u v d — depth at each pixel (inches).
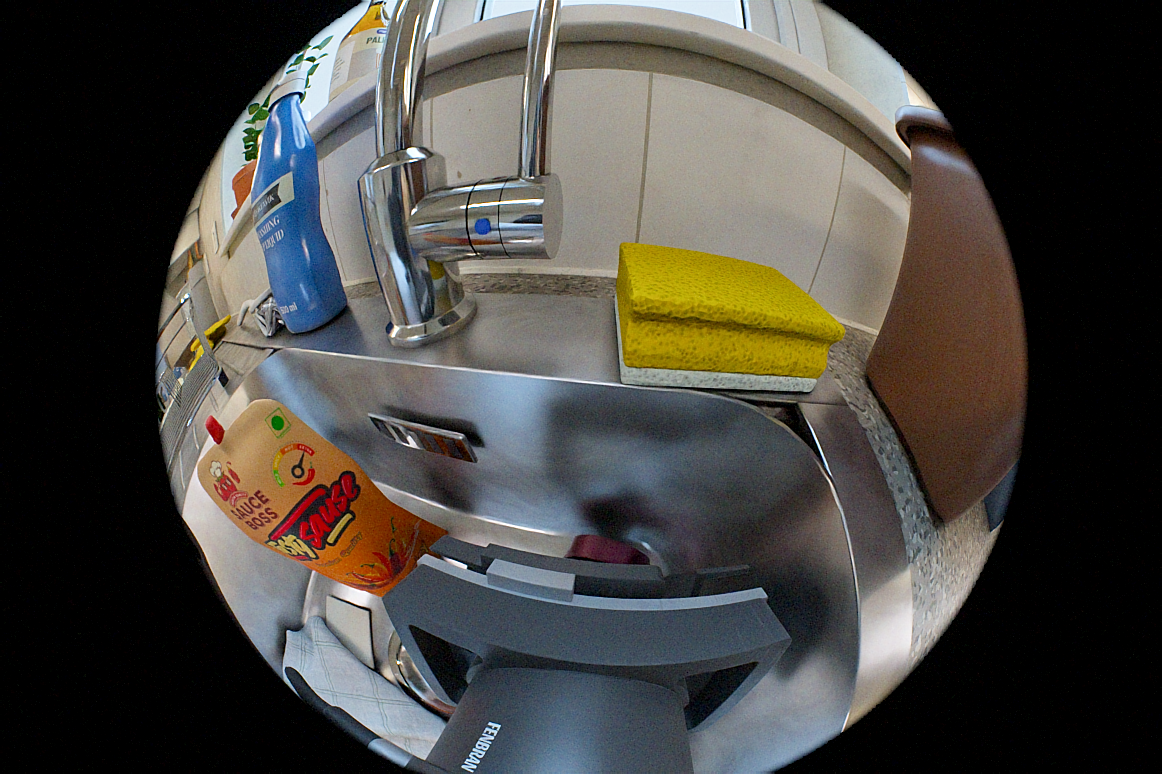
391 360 3.96
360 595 4.62
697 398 3.73
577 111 4.31
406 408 4.74
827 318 2.99
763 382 3.58
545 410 4.22
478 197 2.94
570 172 5.44
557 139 4.85
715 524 4.85
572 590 2.06
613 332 4.75
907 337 2.74
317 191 3.21
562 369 3.94
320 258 4.15
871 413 3.53
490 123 4.48
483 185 2.97
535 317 5.05
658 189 5.52
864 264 5.26
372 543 4.05
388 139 2.19
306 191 2.78
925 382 2.23
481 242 3.30
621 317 3.97
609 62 3.40
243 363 3.86
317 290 4.34
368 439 6.17
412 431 4.55
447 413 4.62
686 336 3.27
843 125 2.73
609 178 5.48
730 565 4.20
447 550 2.46
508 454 5.21
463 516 8.00
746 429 3.66
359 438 6.31
